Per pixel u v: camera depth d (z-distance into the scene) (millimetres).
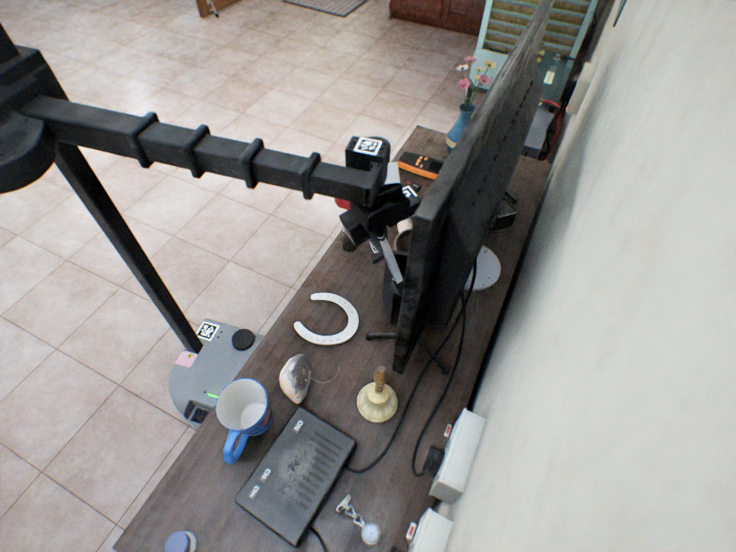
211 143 567
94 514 1202
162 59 2802
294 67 2757
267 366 894
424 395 859
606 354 225
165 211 1941
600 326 253
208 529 713
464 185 624
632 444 160
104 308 1620
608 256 297
